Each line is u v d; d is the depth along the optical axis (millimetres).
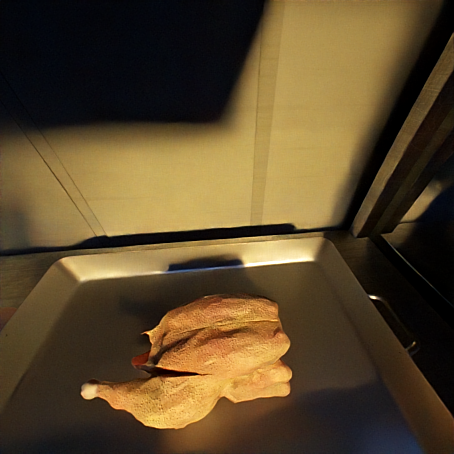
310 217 544
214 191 455
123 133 353
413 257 470
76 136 348
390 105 373
